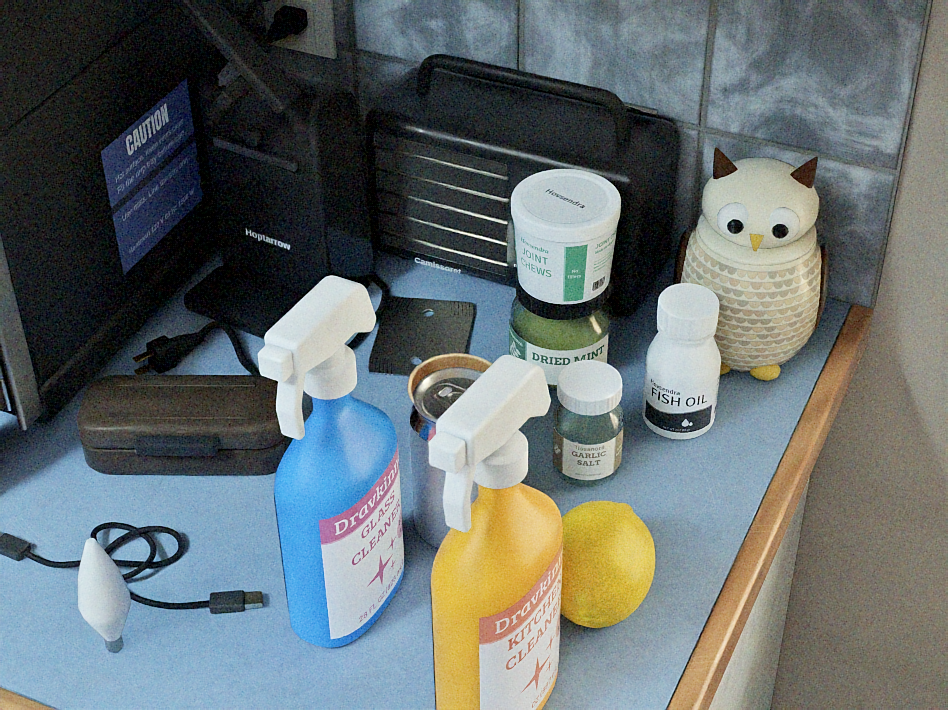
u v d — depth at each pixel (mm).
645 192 1249
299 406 932
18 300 1141
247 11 1336
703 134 1314
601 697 1030
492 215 1313
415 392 1075
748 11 1229
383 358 1293
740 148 1304
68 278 1191
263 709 1025
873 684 1621
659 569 1116
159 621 1083
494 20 1334
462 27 1352
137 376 1207
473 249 1344
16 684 1042
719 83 1277
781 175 1203
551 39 1320
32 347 1171
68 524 1155
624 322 1333
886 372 1385
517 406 863
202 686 1040
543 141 1273
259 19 1442
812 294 1234
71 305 1203
